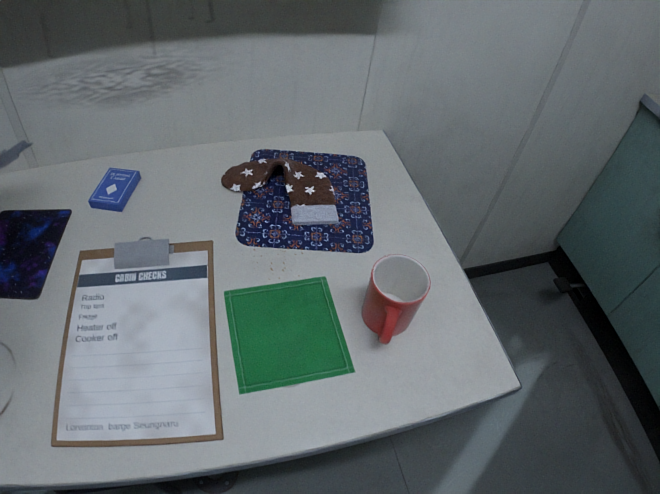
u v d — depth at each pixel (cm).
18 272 55.9
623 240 123.9
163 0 57.5
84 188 69.7
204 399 48.2
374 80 81.4
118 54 61.9
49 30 54.0
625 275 124.3
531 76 90.1
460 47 79.7
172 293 57.5
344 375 53.3
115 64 63.0
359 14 69.2
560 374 136.0
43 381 45.9
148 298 56.4
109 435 43.0
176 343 52.6
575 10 77.3
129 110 70.7
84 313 53.1
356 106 85.3
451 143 101.2
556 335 147.2
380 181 79.8
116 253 59.1
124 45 61.0
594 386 133.4
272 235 67.3
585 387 132.9
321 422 48.7
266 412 48.7
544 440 118.9
